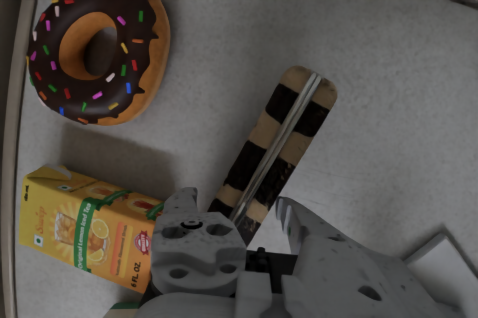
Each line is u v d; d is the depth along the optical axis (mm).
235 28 188
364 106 185
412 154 185
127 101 171
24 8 199
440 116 179
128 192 207
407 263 190
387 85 181
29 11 200
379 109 184
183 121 202
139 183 213
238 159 113
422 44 174
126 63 162
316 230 100
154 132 206
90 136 213
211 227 67
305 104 103
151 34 162
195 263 55
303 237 104
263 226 206
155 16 165
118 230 175
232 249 59
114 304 226
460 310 187
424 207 189
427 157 184
